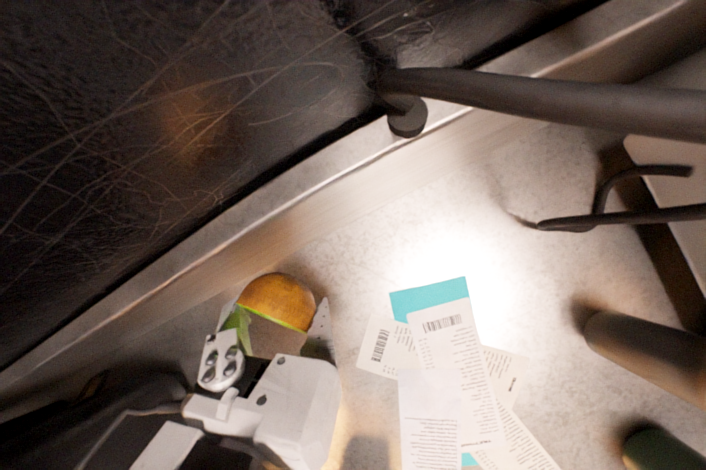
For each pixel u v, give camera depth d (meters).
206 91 0.052
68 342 0.144
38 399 0.325
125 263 0.113
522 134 0.157
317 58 0.058
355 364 0.197
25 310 0.103
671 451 0.125
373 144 0.094
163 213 0.091
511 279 0.170
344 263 0.199
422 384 0.182
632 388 0.149
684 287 0.141
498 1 0.061
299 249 0.208
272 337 0.215
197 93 0.051
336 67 0.064
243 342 0.123
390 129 0.091
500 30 0.073
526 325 0.167
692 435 0.138
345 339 0.199
